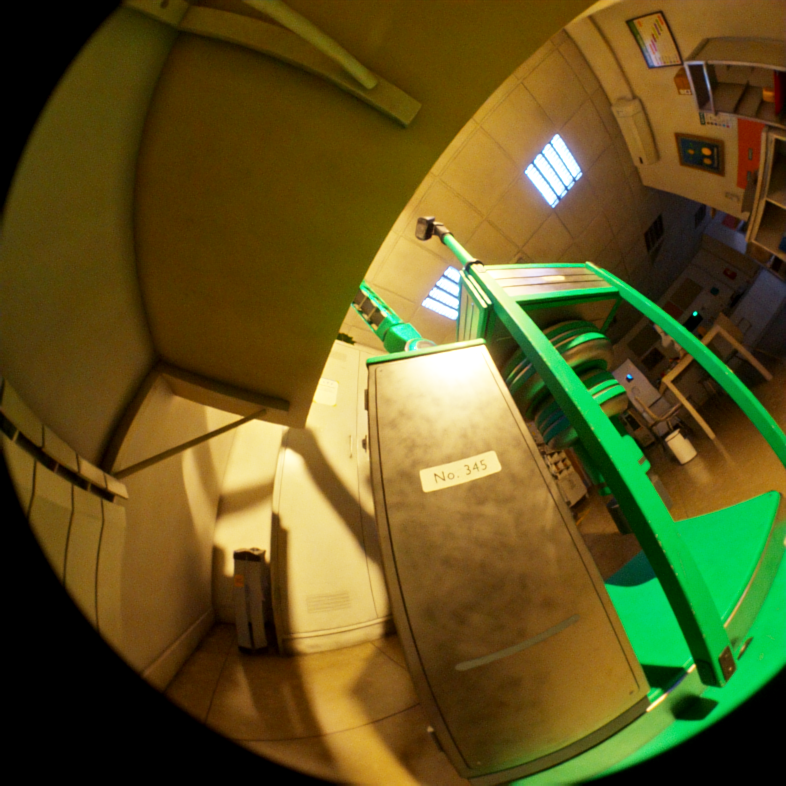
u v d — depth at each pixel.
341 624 0.338
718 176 0.891
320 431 1.026
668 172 1.422
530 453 0.210
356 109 0.166
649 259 3.001
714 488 0.454
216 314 0.255
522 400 0.442
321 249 0.269
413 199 1.611
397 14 0.091
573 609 0.082
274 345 0.341
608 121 1.372
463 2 0.088
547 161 1.629
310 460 0.868
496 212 1.884
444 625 0.080
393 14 0.090
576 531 0.142
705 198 1.219
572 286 0.470
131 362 0.146
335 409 1.197
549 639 0.063
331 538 0.640
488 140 1.410
